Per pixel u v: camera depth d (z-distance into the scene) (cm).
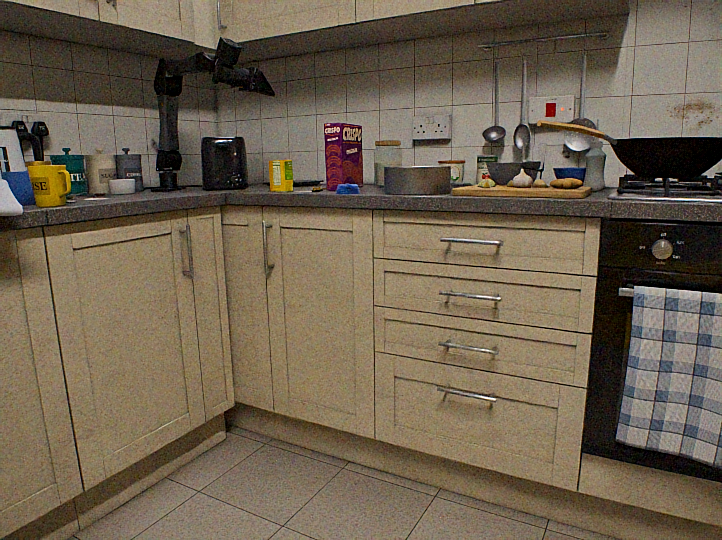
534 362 133.1
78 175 171.3
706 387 107.0
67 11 146.7
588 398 125.3
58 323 126.2
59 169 125.3
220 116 243.8
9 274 115.6
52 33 166.9
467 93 185.6
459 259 137.2
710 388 106.4
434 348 146.5
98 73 190.0
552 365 131.0
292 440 188.0
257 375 181.9
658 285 113.0
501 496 151.0
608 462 127.9
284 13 180.8
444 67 187.8
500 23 169.7
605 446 125.4
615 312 118.6
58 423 128.3
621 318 118.2
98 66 189.7
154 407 155.4
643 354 111.0
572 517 141.5
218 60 164.2
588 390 124.9
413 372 150.7
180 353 162.7
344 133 164.3
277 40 189.7
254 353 181.4
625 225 114.1
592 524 139.0
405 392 154.1
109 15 158.5
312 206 153.9
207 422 183.2
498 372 137.9
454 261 138.0
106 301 138.2
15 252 115.8
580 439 130.3
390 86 199.5
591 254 120.8
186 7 184.2
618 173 166.7
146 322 150.3
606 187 169.9
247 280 176.4
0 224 110.1
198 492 160.6
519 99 177.3
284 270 167.6
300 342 170.1
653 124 159.0
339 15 170.1
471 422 145.3
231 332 185.0
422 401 151.8
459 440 148.2
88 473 136.6
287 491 160.9
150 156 214.2
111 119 196.8
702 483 117.8
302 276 164.5
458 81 186.4
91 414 136.2
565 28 165.8
